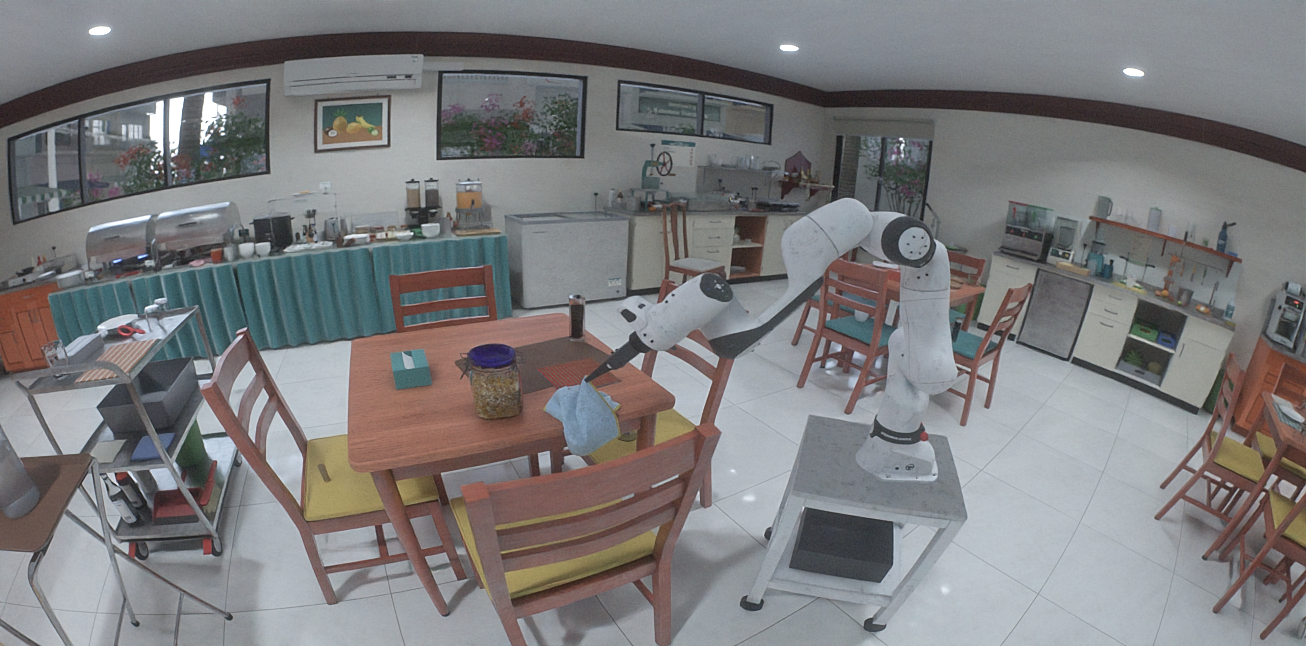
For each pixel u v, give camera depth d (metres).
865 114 4.937
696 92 4.526
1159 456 1.543
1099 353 2.672
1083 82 2.236
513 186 4.008
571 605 1.186
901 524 1.244
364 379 1.123
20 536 0.253
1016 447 1.906
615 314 3.861
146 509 1.006
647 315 0.864
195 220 2.376
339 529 0.984
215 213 2.461
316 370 2.568
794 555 1.101
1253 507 0.814
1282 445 0.528
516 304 4.031
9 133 1.287
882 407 0.996
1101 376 2.664
